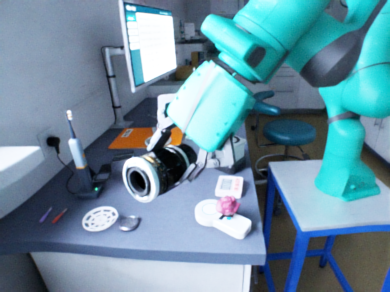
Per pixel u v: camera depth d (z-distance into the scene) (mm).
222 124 321
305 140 1540
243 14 285
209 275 614
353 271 1265
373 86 595
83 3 1002
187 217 636
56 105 855
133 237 578
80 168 686
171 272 621
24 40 723
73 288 697
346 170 747
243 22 282
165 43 1200
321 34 330
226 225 576
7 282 699
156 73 1111
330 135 756
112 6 1258
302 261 735
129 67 880
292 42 293
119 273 643
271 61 287
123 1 789
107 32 1219
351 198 757
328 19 334
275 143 1704
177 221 624
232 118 316
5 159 555
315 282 1218
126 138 1114
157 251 544
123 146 1036
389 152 2099
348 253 1369
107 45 1227
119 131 1213
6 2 702
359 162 750
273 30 273
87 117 1065
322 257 1267
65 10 894
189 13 3649
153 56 1067
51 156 832
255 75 296
